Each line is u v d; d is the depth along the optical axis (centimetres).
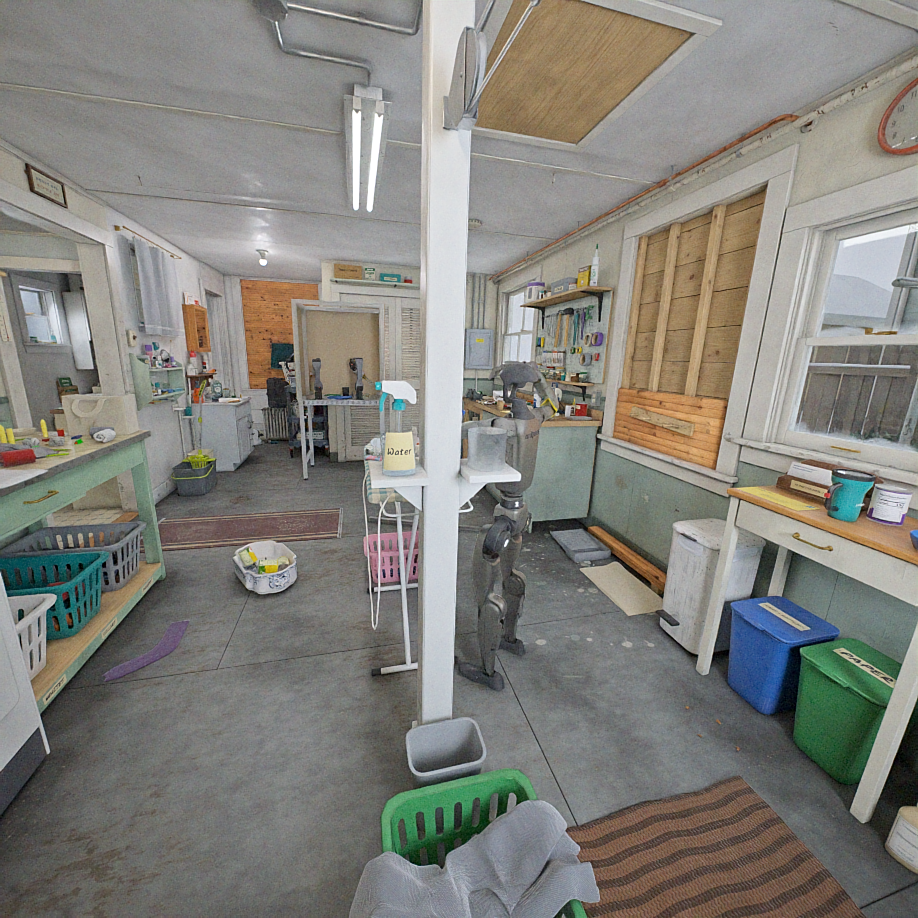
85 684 158.8
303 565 254.7
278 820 114.6
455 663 176.6
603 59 136.6
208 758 131.5
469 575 248.9
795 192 164.8
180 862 104.0
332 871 103.5
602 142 190.2
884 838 113.4
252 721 145.5
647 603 224.0
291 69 146.6
